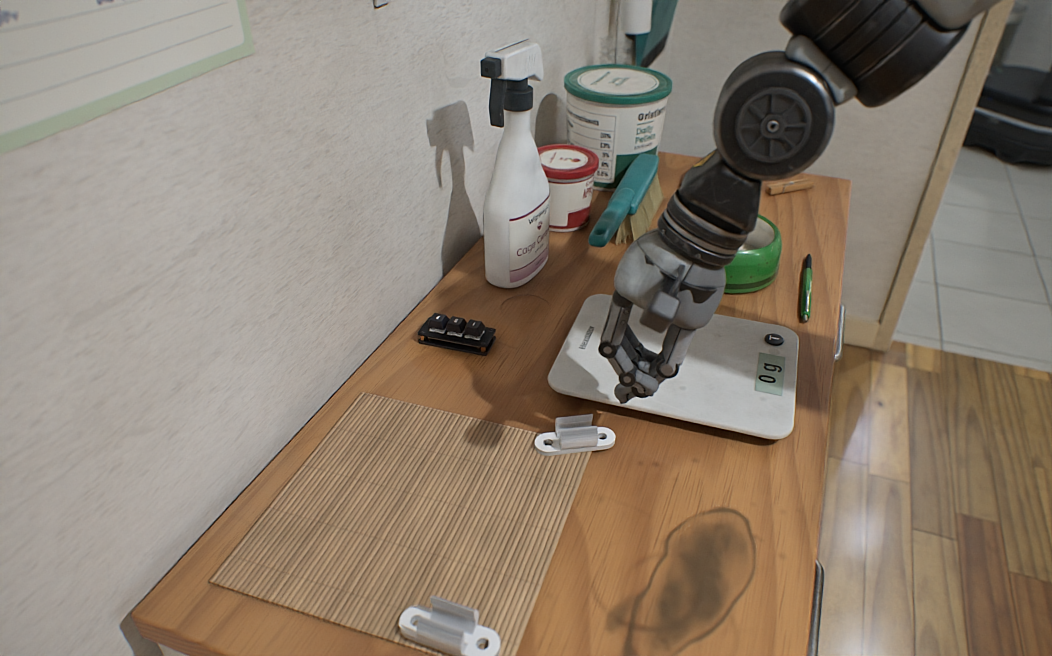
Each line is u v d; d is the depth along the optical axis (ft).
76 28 1.302
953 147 5.817
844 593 4.854
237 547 1.790
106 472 1.580
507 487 1.957
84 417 1.496
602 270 2.883
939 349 7.030
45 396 1.402
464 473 1.995
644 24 4.219
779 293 2.768
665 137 6.634
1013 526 5.324
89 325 1.460
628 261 1.750
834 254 3.010
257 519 1.873
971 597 4.843
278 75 1.814
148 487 1.705
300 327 2.127
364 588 1.705
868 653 4.513
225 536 1.828
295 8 1.818
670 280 1.683
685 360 2.333
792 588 1.736
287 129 1.889
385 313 2.579
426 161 2.620
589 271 2.875
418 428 2.133
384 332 2.602
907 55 1.371
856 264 6.658
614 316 1.791
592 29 4.097
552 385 2.227
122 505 1.642
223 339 1.835
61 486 1.480
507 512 1.890
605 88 3.279
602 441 2.079
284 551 1.783
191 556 1.779
